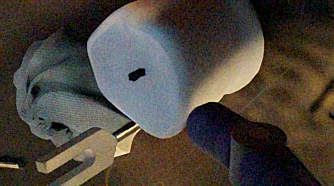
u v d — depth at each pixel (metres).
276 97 0.380
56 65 0.495
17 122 0.607
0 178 0.670
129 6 0.353
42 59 0.499
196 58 0.335
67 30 0.504
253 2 0.369
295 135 0.379
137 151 0.491
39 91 0.505
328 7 0.336
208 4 0.359
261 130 0.237
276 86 0.377
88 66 0.476
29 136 0.600
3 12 0.561
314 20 0.345
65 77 0.481
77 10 0.487
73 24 0.496
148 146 0.480
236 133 0.237
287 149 0.225
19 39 0.557
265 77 0.381
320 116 0.362
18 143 0.619
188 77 0.331
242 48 0.361
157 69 0.348
